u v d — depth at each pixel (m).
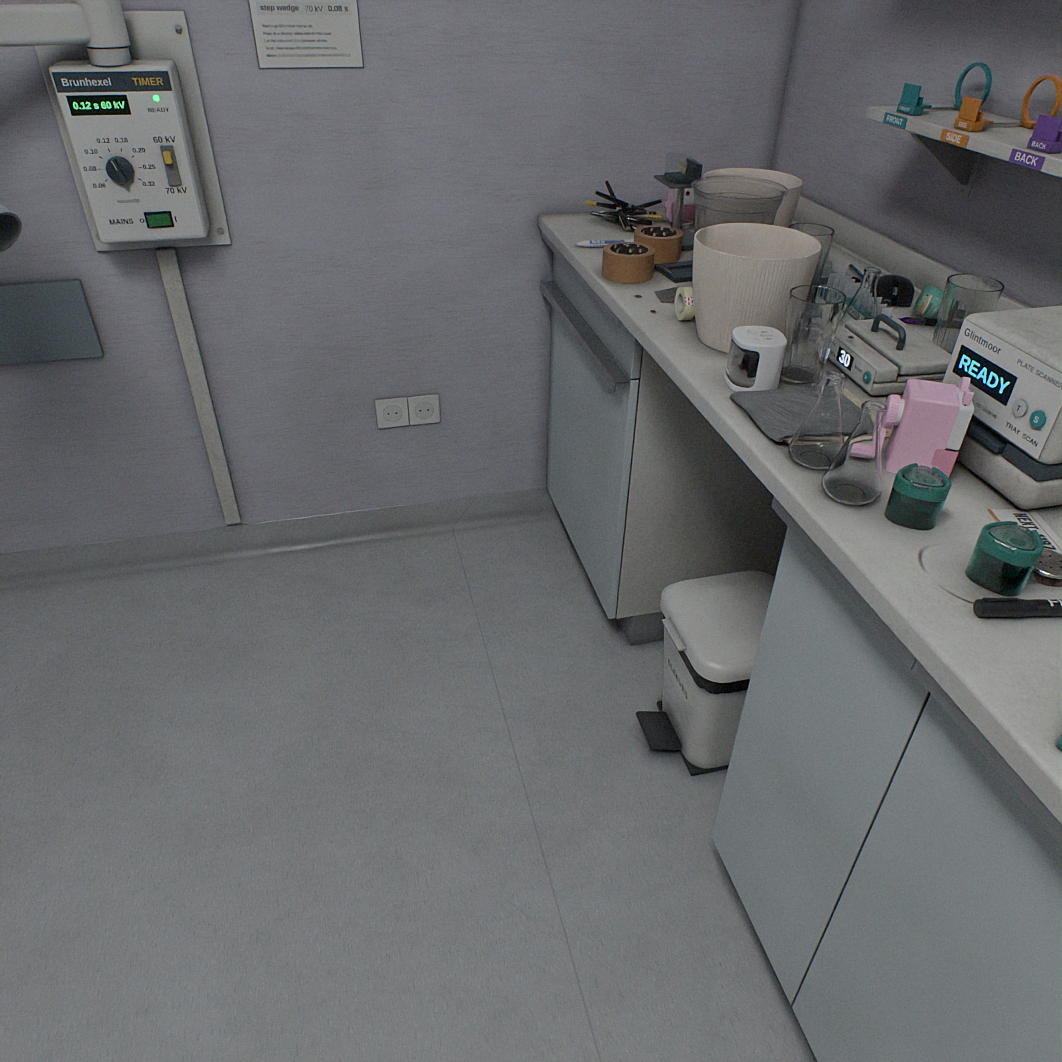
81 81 1.485
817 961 1.127
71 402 1.918
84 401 1.925
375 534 2.344
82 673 1.897
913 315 1.429
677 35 1.780
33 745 1.725
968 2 1.349
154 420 1.993
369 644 1.992
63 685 1.865
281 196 1.772
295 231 1.821
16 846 1.533
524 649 1.987
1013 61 1.278
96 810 1.599
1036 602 0.772
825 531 0.896
